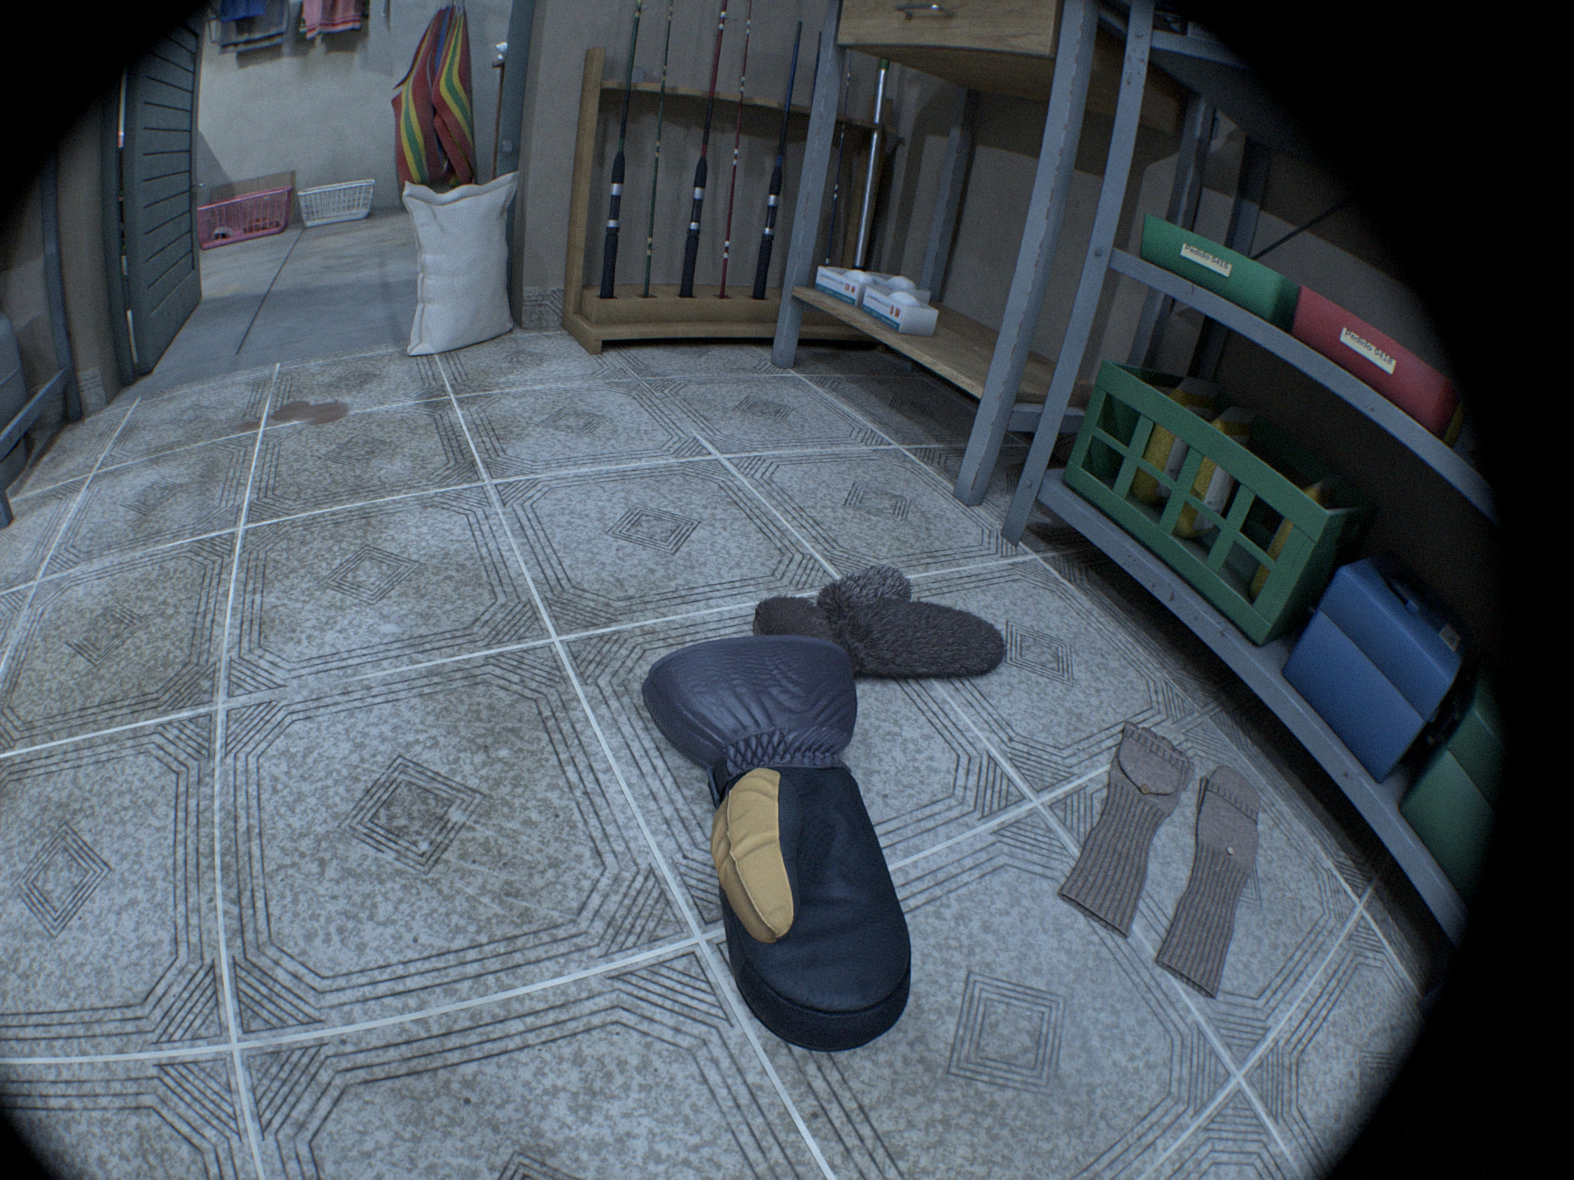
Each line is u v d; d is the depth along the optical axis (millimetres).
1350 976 446
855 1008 386
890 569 789
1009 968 478
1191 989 457
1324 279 644
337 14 2297
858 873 458
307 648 653
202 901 436
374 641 672
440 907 476
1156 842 578
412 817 529
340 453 962
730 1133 378
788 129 1349
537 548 816
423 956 445
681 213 1421
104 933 391
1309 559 569
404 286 1786
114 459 934
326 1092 356
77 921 389
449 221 1163
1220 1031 424
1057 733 679
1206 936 487
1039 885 538
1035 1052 424
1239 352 846
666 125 1259
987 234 1264
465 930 465
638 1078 402
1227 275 550
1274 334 511
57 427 1047
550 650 690
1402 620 474
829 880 452
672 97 1214
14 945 351
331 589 725
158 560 734
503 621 714
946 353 1052
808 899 442
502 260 1298
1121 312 1041
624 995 445
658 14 1057
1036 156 1066
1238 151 677
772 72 1231
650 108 1218
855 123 1284
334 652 653
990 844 568
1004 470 1168
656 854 535
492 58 3057
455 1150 347
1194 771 647
